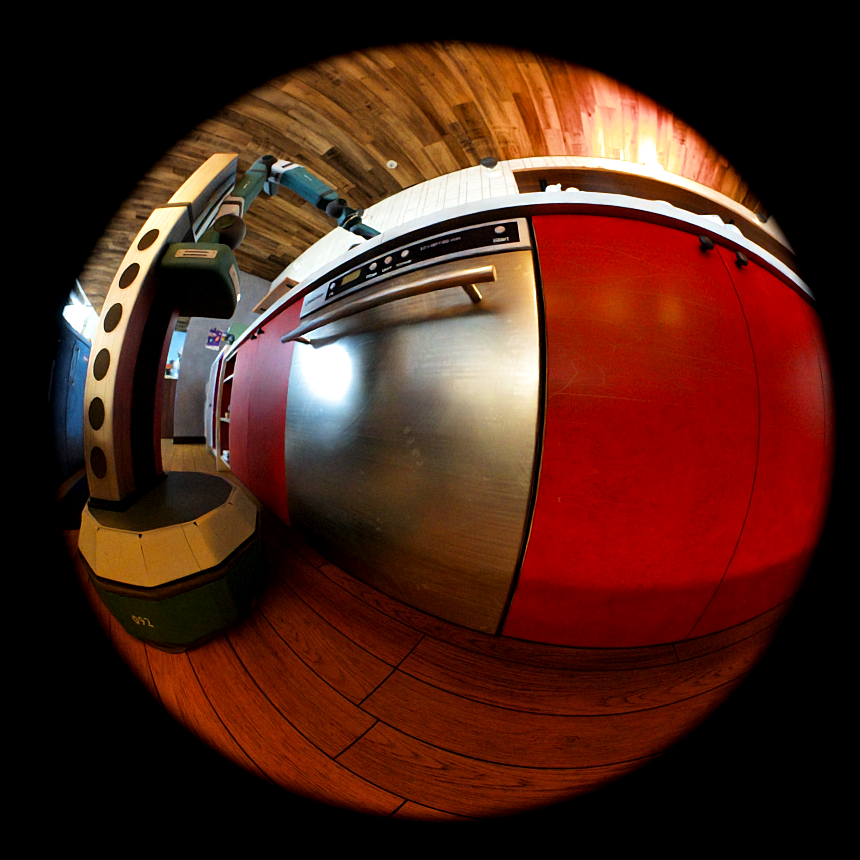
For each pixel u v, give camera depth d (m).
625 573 0.194
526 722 0.119
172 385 1.602
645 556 0.184
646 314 0.186
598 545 0.217
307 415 0.448
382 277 0.352
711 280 0.112
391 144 0.665
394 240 0.344
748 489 0.100
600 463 0.223
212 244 0.180
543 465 0.255
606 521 0.216
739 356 0.108
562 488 0.244
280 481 0.552
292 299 0.539
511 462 0.259
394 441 0.335
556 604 0.234
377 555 0.356
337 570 0.533
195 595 0.139
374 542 0.358
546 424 0.254
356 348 0.378
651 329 0.185
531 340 0.247
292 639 0.250
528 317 0.247
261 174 0.190
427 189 1.082
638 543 0.192
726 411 0.131
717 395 0.139
